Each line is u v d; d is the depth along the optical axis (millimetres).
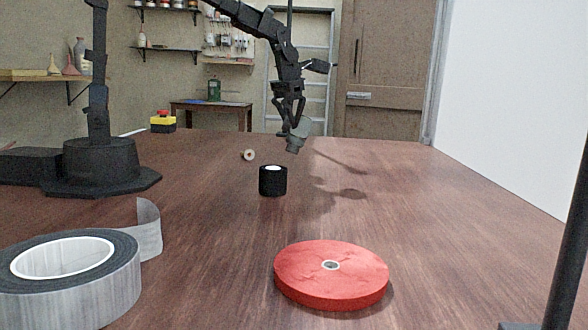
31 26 2039
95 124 660
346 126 2522
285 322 345
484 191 813
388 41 2346
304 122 854
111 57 2680
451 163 1082
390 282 424
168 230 527
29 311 291
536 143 738
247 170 876
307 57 2627
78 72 2221
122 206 607
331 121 2727
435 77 1350
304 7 2472
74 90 2434
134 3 2522
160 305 360
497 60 914
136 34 2636
